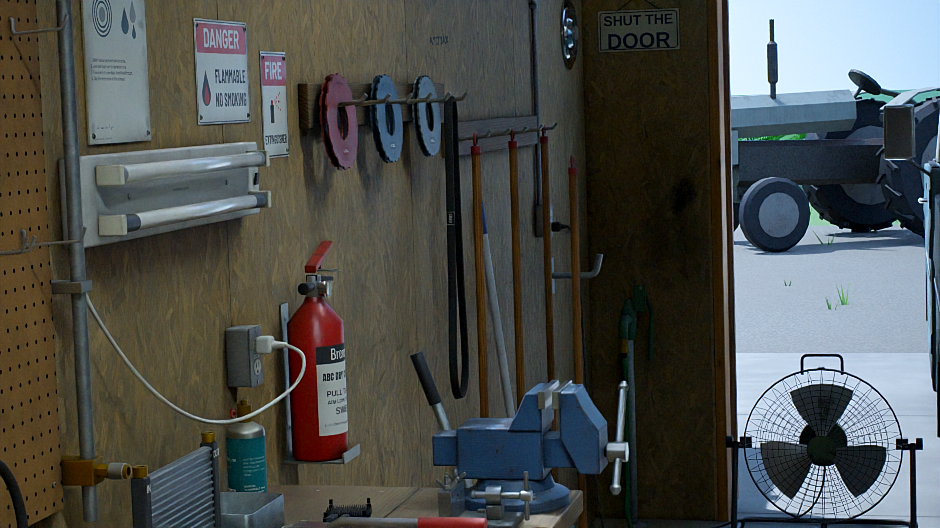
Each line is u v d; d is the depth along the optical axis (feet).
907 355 35.055
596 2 21.850
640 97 21.830
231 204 9.862
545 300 18.583
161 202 9.242
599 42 21.868
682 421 22.074
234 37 10.564
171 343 9.624
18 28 7.857
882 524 21.550
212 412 10.177
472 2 16.392
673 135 21.779
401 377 13.958
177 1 9.760
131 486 8.422
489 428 10.074
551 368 18.618
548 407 10.165
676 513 22.197
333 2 12.417
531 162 18.867
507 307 17.658
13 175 7.797
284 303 11.344
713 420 21.983
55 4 8.359
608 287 22.137
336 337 11.193
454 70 15.710
